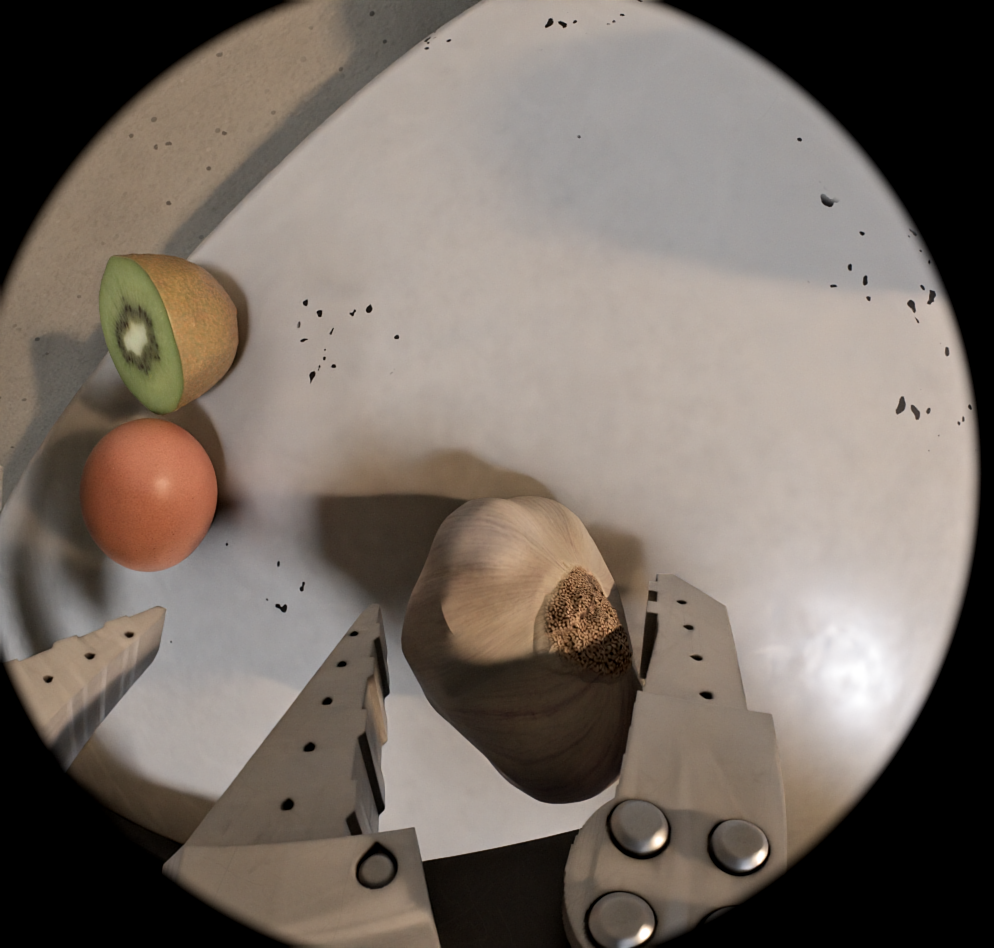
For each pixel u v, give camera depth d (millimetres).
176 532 136
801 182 109
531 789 78
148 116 166
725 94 114
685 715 52
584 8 125
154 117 169
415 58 142
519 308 132
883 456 105
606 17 123
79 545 191
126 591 180
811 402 110
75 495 191
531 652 84
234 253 163
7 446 273
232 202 238
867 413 106
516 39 132
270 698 158
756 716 50
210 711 167
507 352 133
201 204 227
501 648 84
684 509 120
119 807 190
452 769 138
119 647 80
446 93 139
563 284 129
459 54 138
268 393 158
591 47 125
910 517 103
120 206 198
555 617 86
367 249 147
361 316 147
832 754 107
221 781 166
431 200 140
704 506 118
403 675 143
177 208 220
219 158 210
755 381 114
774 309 113
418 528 141
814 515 110
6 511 215
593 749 78
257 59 174
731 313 116
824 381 109
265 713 159
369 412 146
